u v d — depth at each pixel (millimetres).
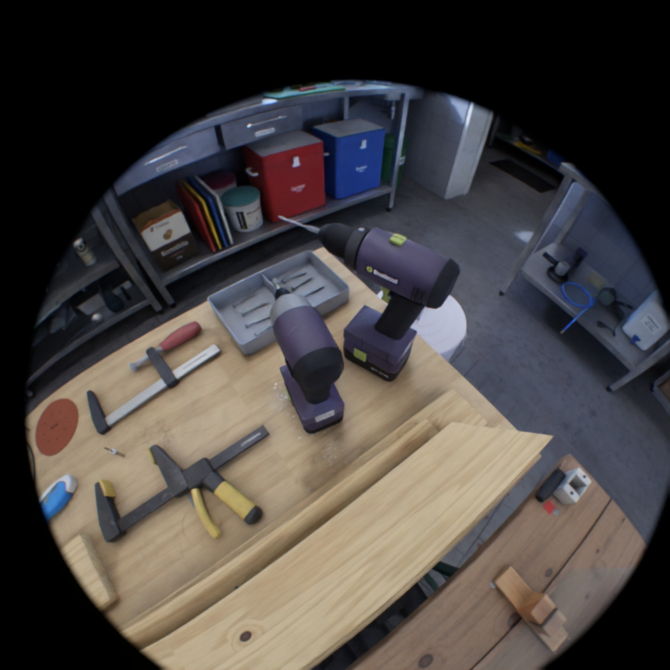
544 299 1790
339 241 362
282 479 459
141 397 496
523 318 1701
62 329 1373
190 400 511
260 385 530
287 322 309
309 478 461
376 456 426
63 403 493
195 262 1517
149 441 474
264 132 1154
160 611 323
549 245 1682
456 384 548
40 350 1311
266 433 474
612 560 440
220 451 473
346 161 1615
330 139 1499
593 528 466
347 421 506
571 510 480
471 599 417
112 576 377
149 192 1537
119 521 401
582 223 1538
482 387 1474
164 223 1287
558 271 1491
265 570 332
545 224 1290
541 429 1386
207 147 1061
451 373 558
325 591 326
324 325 319
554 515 476
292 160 1424
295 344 299
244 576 350
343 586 329
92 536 399
